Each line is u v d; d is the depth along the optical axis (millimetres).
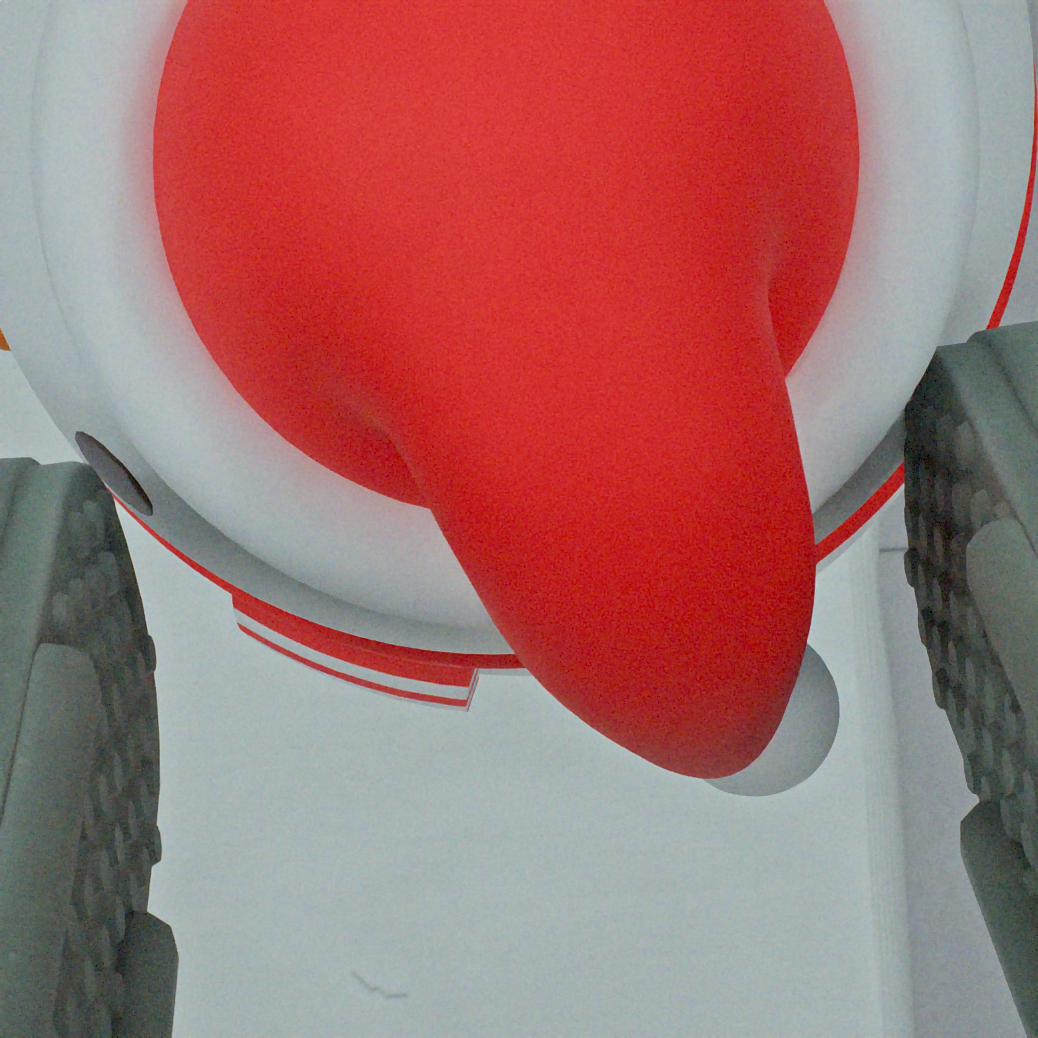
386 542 123
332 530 122
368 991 511
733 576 109
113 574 133
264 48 106
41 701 110
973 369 126
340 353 108
